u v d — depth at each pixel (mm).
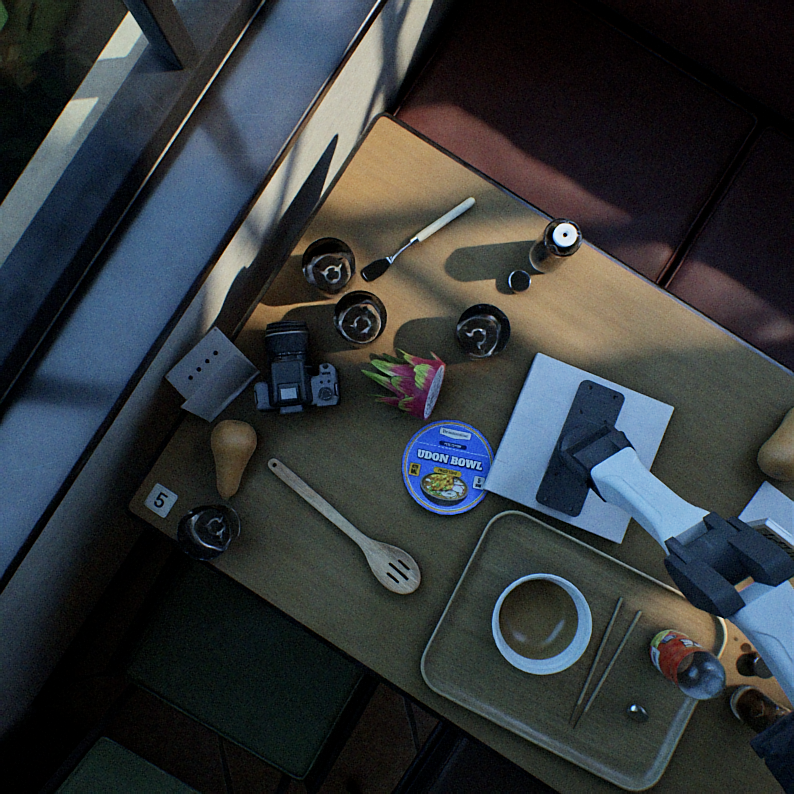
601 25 1635
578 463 1187
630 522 1314
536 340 1326
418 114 1627
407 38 1480
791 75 1438
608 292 1328
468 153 1626
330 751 1604
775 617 851
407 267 1332
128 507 1321
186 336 1311
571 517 1296
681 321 1325
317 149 1369
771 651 851
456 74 1630
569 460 1196
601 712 1299
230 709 1557
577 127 1625
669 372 1322
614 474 1108
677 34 1513
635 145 1624
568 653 1248
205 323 1366
